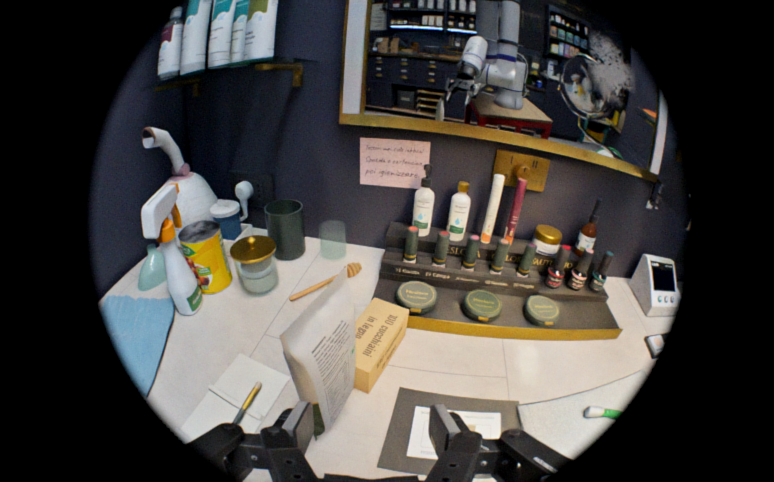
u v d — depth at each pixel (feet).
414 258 1.513
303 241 1.728
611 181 1.408
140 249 1.500
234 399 0.803
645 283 1.342
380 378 1.032
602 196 1.463
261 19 0.994
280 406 0.857
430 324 1.256
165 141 1.278
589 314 1.268
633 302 1.394
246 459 0.242
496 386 0.991
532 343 1.194
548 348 1.156
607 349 1.086
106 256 1.148
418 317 1.254
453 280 1.459
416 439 0.779
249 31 1.014
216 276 1.321
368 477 0.642
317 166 1.729
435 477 0.192
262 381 0.931
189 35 1.038
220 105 1.644
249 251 1.319
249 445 0.252
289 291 1.451
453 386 1.003
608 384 0.871
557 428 0.734
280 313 1.300
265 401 0.852
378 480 0.211
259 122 1.660
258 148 1.741
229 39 1.087
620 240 1.551
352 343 0.704
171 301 1.171
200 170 1.904
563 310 1.313
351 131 1.597
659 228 1.429
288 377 0.972
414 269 1.470
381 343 1.006
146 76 1.226
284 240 1.618
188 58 1.106
